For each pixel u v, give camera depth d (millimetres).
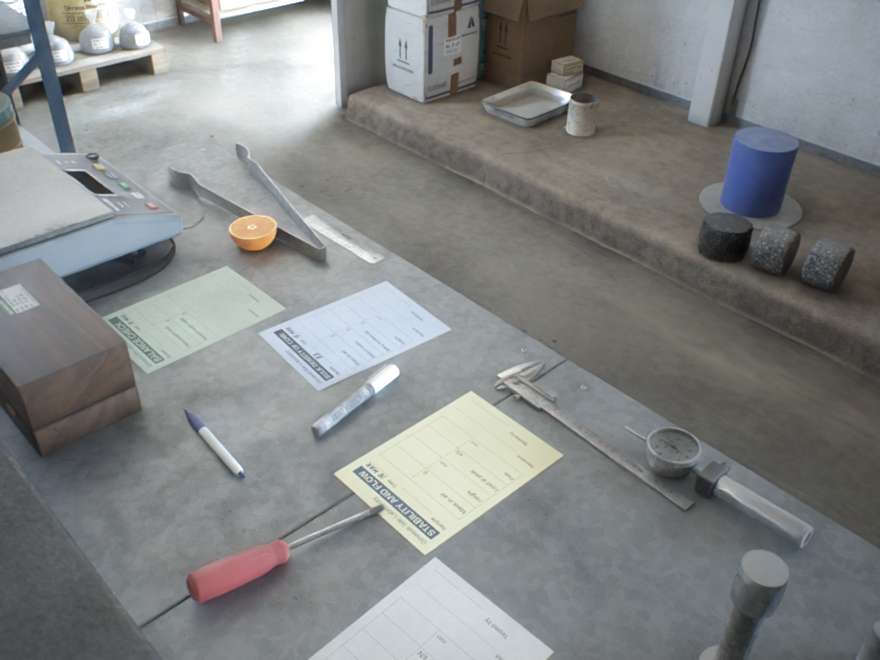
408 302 1220
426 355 1125
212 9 4569
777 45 3378
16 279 1066
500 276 2868
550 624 804
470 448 988
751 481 956
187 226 1379
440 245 3019
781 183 2935
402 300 1223
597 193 3133
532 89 3886
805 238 2902
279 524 893
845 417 2340
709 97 3568
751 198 2962
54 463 956
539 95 3867
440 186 3377
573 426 1016
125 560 853
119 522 891
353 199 3277
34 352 951
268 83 4212
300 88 4168
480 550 872
